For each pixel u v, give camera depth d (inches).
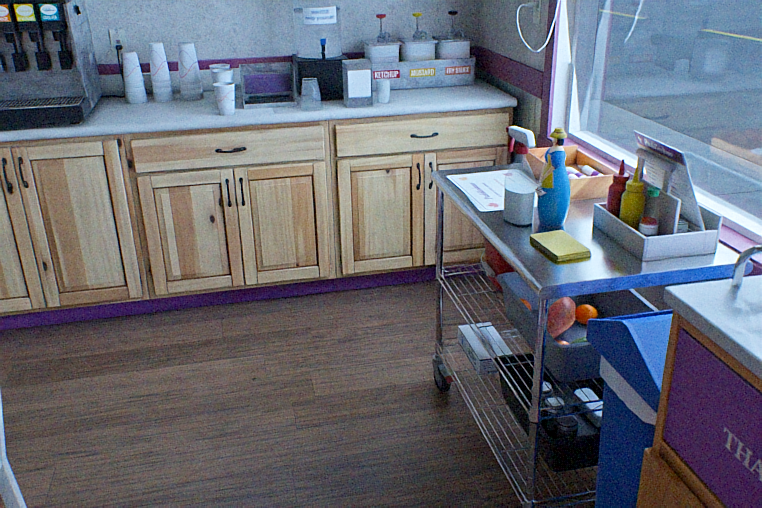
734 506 46.27
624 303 86.33
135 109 127.70
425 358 118.93
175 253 128.09
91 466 96.56
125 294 128.98
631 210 73.98
